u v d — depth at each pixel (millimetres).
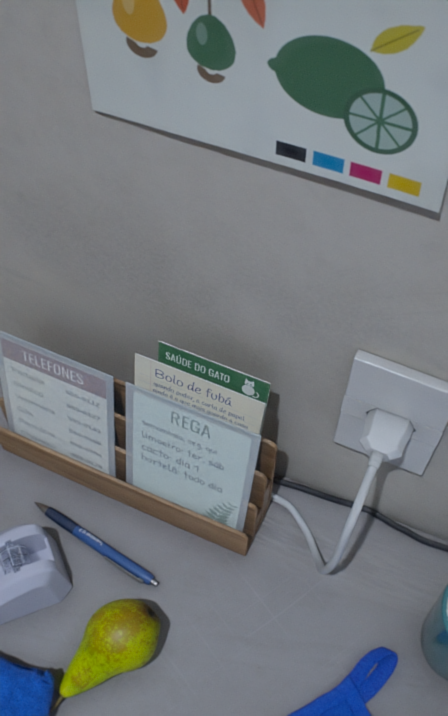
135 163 496
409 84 367
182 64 414
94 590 681
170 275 575
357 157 411
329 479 716
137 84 438
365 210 446
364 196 438
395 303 496
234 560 699
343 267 491
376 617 671
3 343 647
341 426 618
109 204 540
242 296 558
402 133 389
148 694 633
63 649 652
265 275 529
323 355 572
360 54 366
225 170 468
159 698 631
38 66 463
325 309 530
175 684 638
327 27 362
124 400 681
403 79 366
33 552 675
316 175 441
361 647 656
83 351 725
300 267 508
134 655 606
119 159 500
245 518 678
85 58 440
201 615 671
